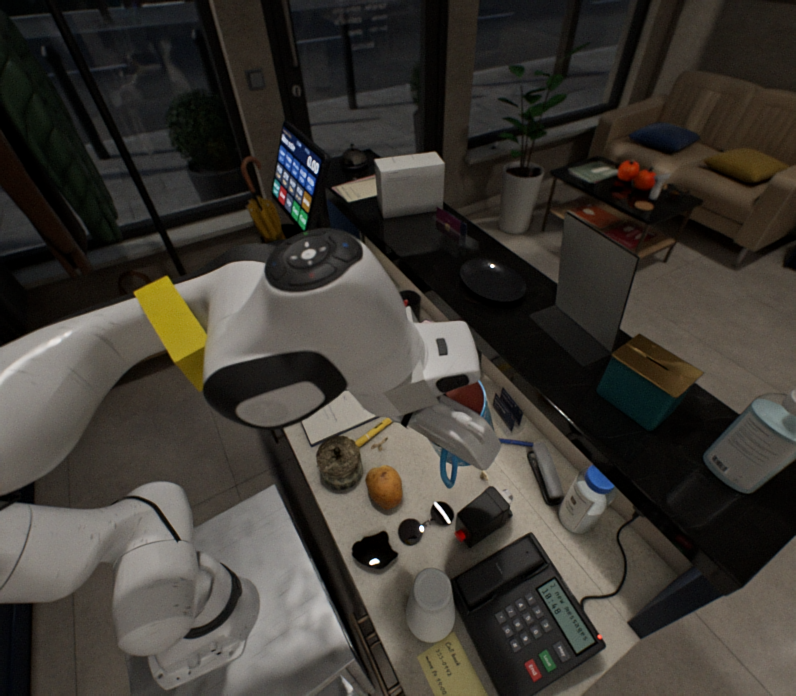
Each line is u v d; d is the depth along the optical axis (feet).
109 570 4.996
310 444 3.253
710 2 9.454
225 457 6.012
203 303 1.305
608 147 10.221
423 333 1.348
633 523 2.756
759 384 6.770
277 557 3.204
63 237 4.880
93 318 1.228
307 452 3.213
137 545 2.037
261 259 1.255
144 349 1.339
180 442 6.195
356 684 3.346
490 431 1.380
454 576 2.598
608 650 2.326
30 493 5.587
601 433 2.066
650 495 1.845
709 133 9.814
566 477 3.038
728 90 9.309
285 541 3.285
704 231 9.964
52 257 6.885
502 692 2.145
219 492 5.649
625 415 2.137
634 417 2.093
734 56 9.448
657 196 8.029
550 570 2.423
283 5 6.085
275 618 2.927
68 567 1.717
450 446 1.457
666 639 4.436
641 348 2.050
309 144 3.016
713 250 9.412
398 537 2.766
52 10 4.247
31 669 4.348
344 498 2.956
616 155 10.092
